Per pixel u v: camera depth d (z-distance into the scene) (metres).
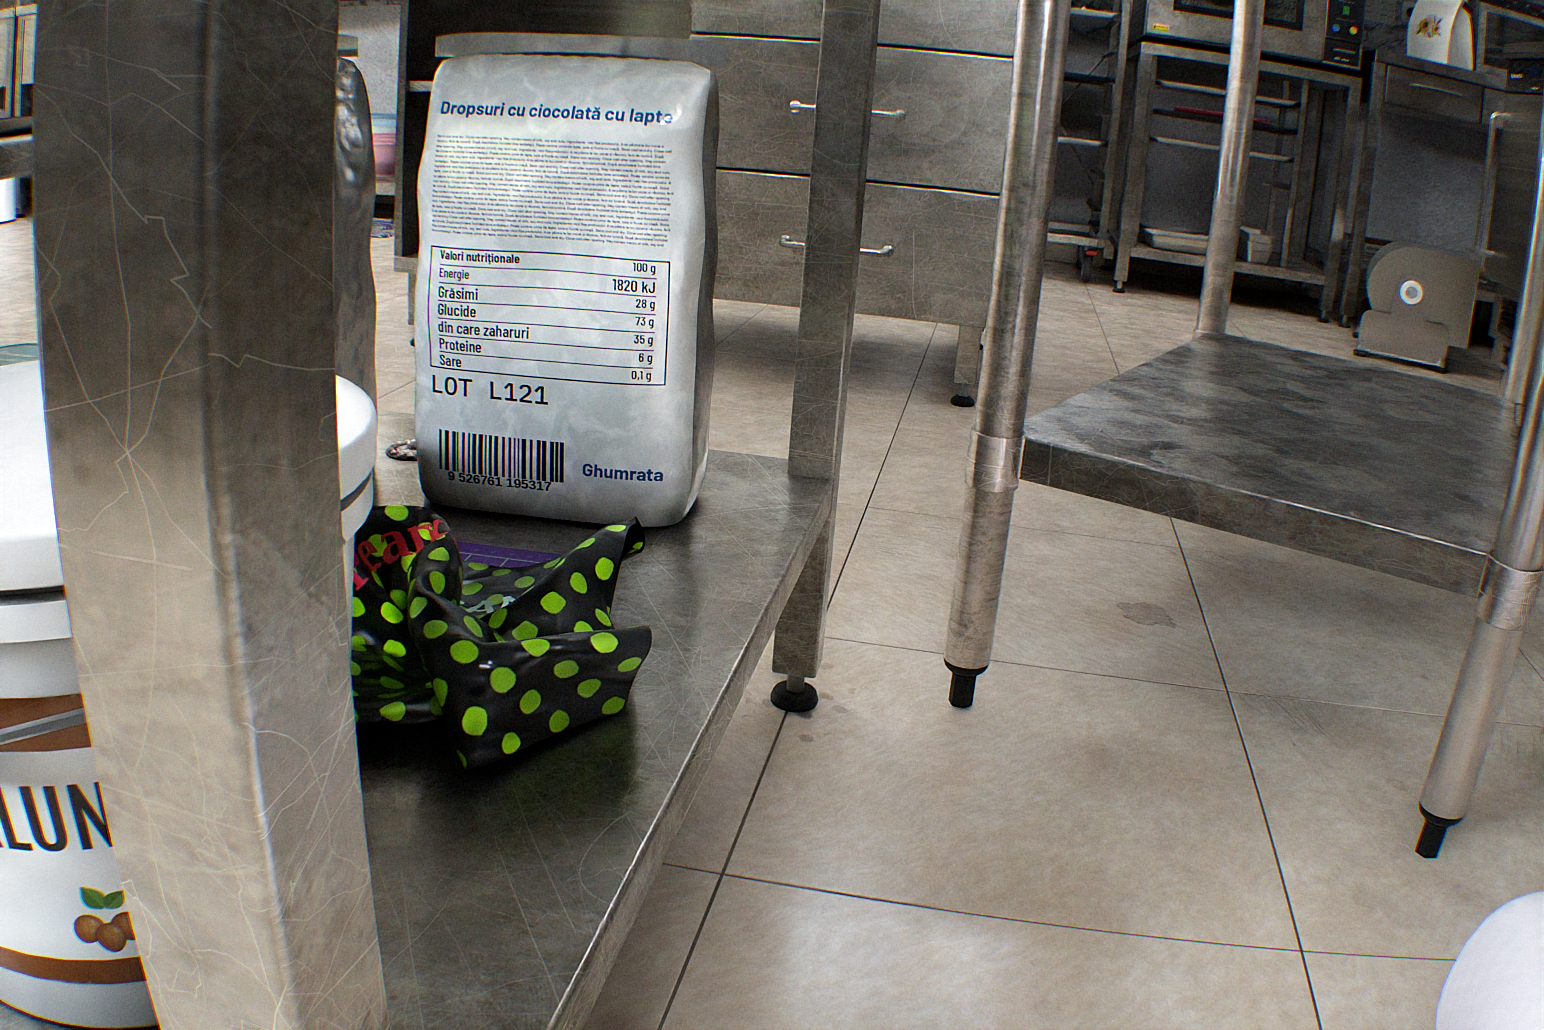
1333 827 0.951
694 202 0.802
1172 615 1.362
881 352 2.598
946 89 1.987
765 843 0.900
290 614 0.209
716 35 2.029
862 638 1.252
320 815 0.227
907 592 1.375
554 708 0.588
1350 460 1.056
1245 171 1.569
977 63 1.963
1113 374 2.589
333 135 0.200
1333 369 1.481
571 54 0.817
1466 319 3.035
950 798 0.976
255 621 0.198
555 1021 0.411
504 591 0.715
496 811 0.532
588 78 0.794
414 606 0.589
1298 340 3.296
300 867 0.220
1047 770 1.026
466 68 0.810
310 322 0.203
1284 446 1.080
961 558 1.074
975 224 2.052
